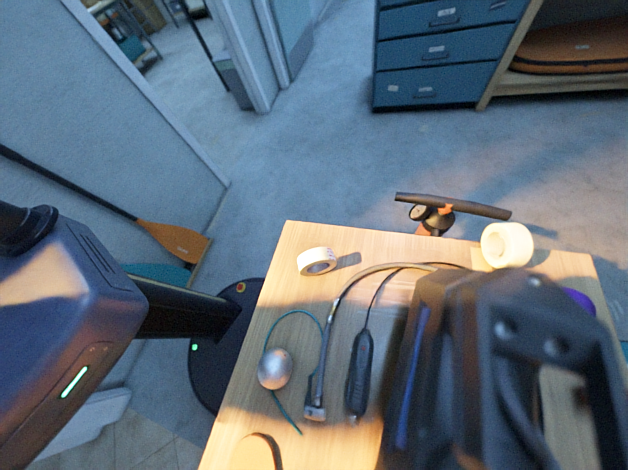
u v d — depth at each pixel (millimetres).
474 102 1486
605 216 1002
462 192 1225
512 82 1302
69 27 766
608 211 1010
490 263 247
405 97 1514
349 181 1446
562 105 1363
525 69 1292
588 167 1133
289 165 1654
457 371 104
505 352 114
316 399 219
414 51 1267
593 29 1250
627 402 79
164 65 3467
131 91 978
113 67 903
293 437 218
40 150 742
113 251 997
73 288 216
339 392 228
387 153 1493
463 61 1264
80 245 285
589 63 1157
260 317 286
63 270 233
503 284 112
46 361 188
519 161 1240
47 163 762
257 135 1940
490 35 1126
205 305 724
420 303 185
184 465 899
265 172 1675
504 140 1332
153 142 1103
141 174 1069
